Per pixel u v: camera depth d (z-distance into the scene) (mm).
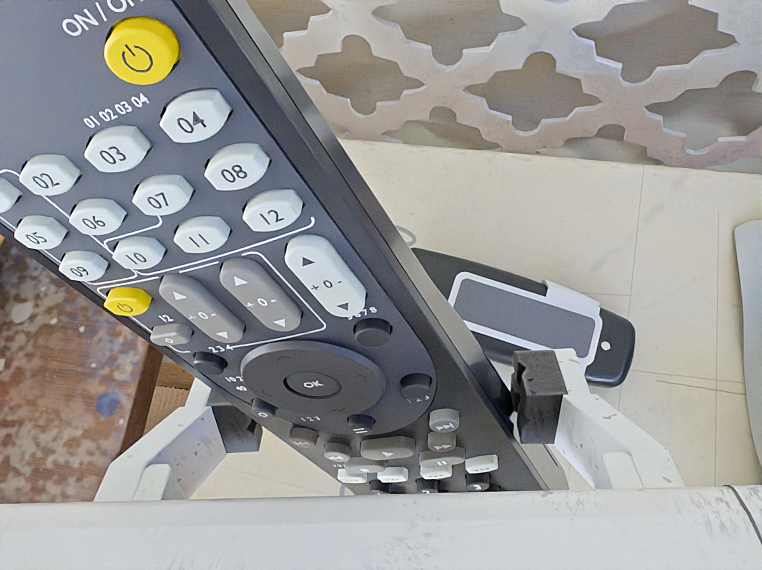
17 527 107
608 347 278
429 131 684
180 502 110
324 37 454
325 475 284
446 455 144
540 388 139
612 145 659
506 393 153
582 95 586
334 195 81
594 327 277
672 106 582
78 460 314
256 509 108
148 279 97
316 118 80
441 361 114
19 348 337
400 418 132
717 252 304
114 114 71
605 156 682
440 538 101
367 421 132
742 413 279
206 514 107
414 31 535
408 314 103
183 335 108
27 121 73
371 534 102
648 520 101
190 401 141
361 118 529
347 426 137
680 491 106
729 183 315
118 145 72
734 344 289
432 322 106
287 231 86
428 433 139
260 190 80
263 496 283
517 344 276
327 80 621
